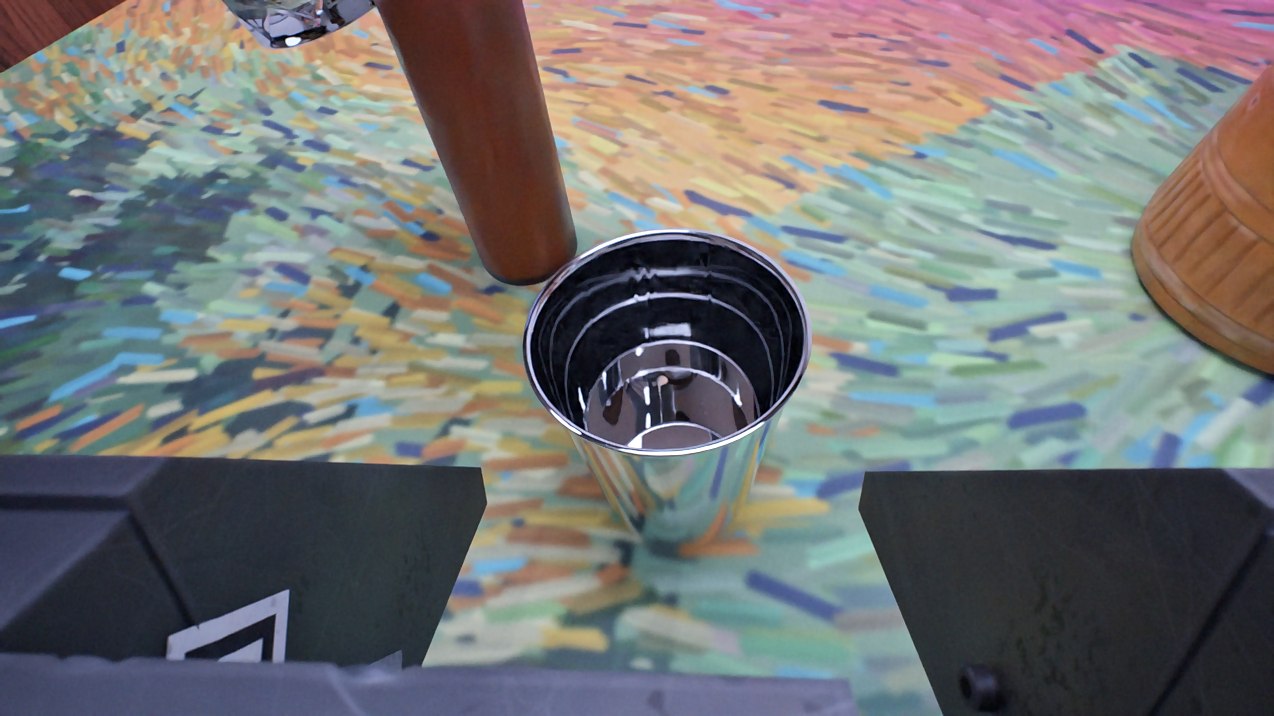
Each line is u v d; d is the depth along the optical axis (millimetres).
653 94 411
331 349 303
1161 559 54
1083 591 64
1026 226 308
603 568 226
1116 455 233
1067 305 277
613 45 455
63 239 376
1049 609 69
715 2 480
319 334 309
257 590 64
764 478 241
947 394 256
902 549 113
